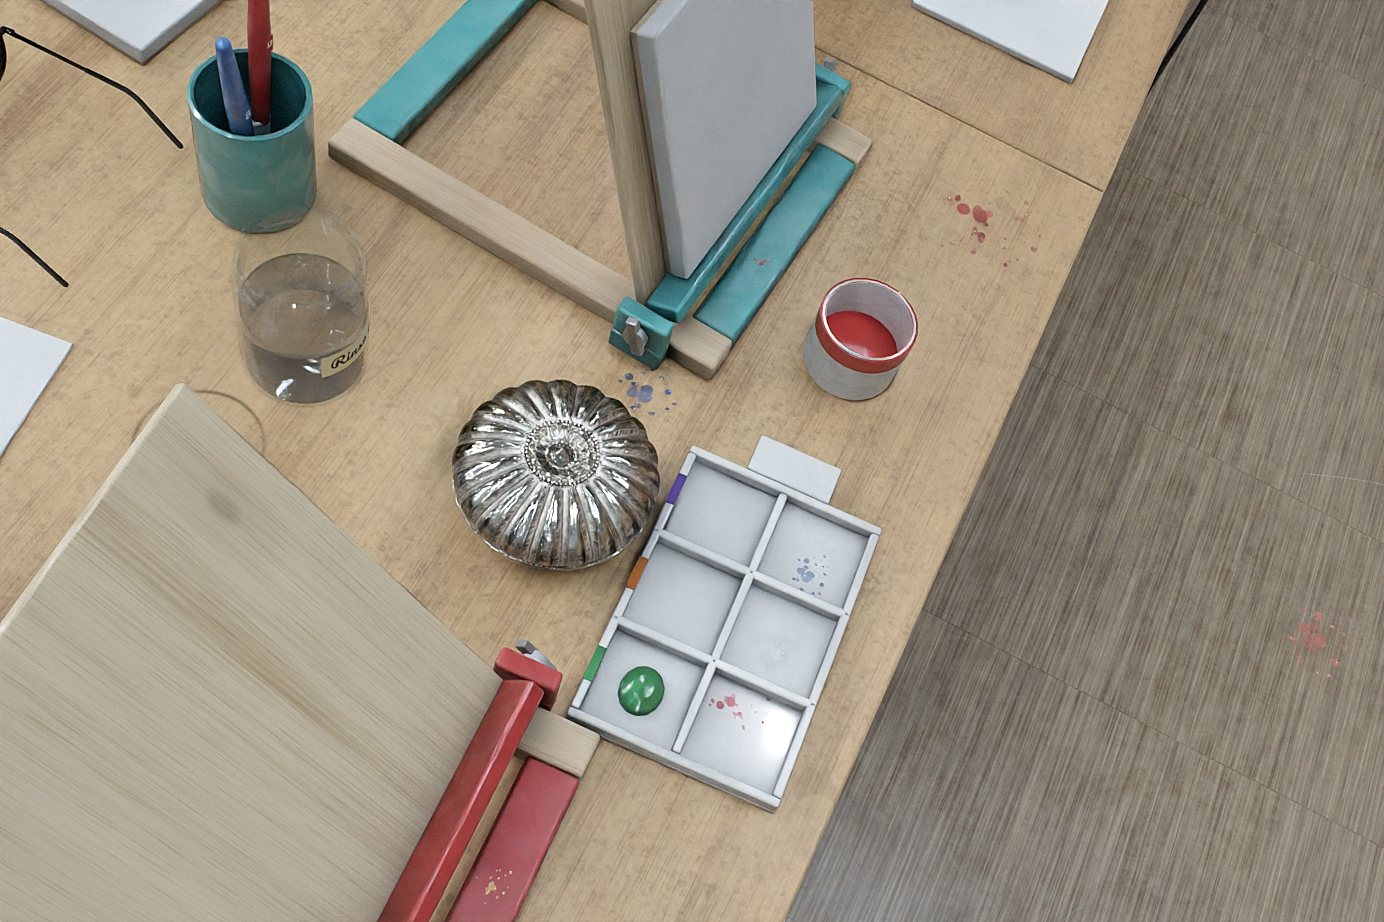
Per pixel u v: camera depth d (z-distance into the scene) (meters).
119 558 0.720
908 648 2.027
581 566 0.951
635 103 0.941
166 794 0.734
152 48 1.104
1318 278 2.494
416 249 1.083
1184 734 2.050
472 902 0.862
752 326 1.110
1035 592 2.107
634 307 1.042
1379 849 2.028
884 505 1.061
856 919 1.842
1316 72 2.730
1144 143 2.559
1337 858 2.009
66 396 0.976
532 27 1.202
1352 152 2.651
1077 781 1.986
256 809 0.772
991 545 2.128
